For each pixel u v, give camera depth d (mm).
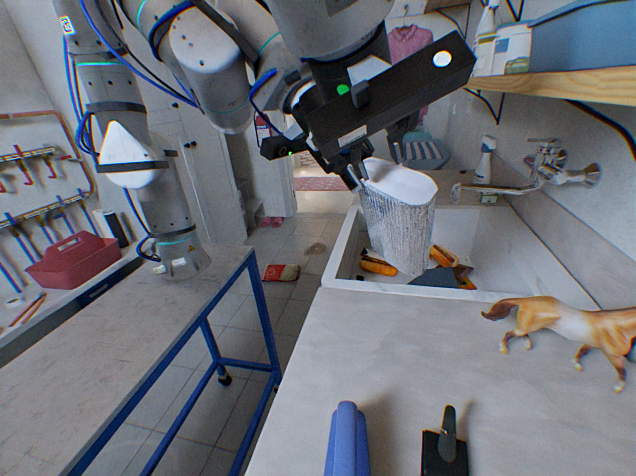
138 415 1399
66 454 457
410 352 529
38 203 1537
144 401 1463
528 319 450
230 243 2567
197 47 396
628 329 392
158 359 615
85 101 1515
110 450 1267
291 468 382
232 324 1905
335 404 454
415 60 203
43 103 1538
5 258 1416
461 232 1120
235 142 3151
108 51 575
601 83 301
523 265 734
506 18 1233
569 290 639
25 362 635
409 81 202
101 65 579
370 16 206
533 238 847
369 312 631
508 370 481
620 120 575
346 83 252
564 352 502
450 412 372
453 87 213
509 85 552
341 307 653
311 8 197
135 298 812
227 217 2501
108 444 1290
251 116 582
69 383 576
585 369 471
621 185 565
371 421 427
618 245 565
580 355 457
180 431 1314
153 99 1688
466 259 1118
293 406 457
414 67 202
